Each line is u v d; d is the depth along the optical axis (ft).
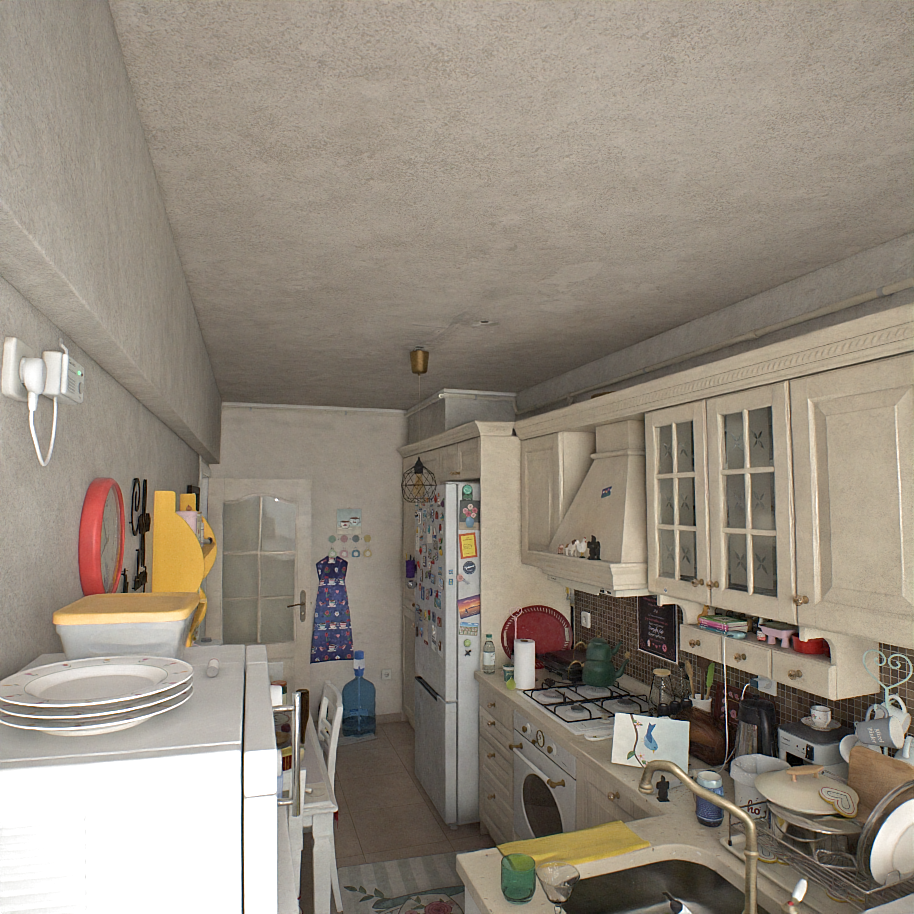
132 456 5.667
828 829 4.576
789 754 6.171
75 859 1.670
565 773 7.983
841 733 5.982
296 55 3.503
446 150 4.518
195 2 3.084
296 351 10.657
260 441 16.226
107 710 1.883
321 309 8.324
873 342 4.875
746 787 5.739
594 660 9.653
